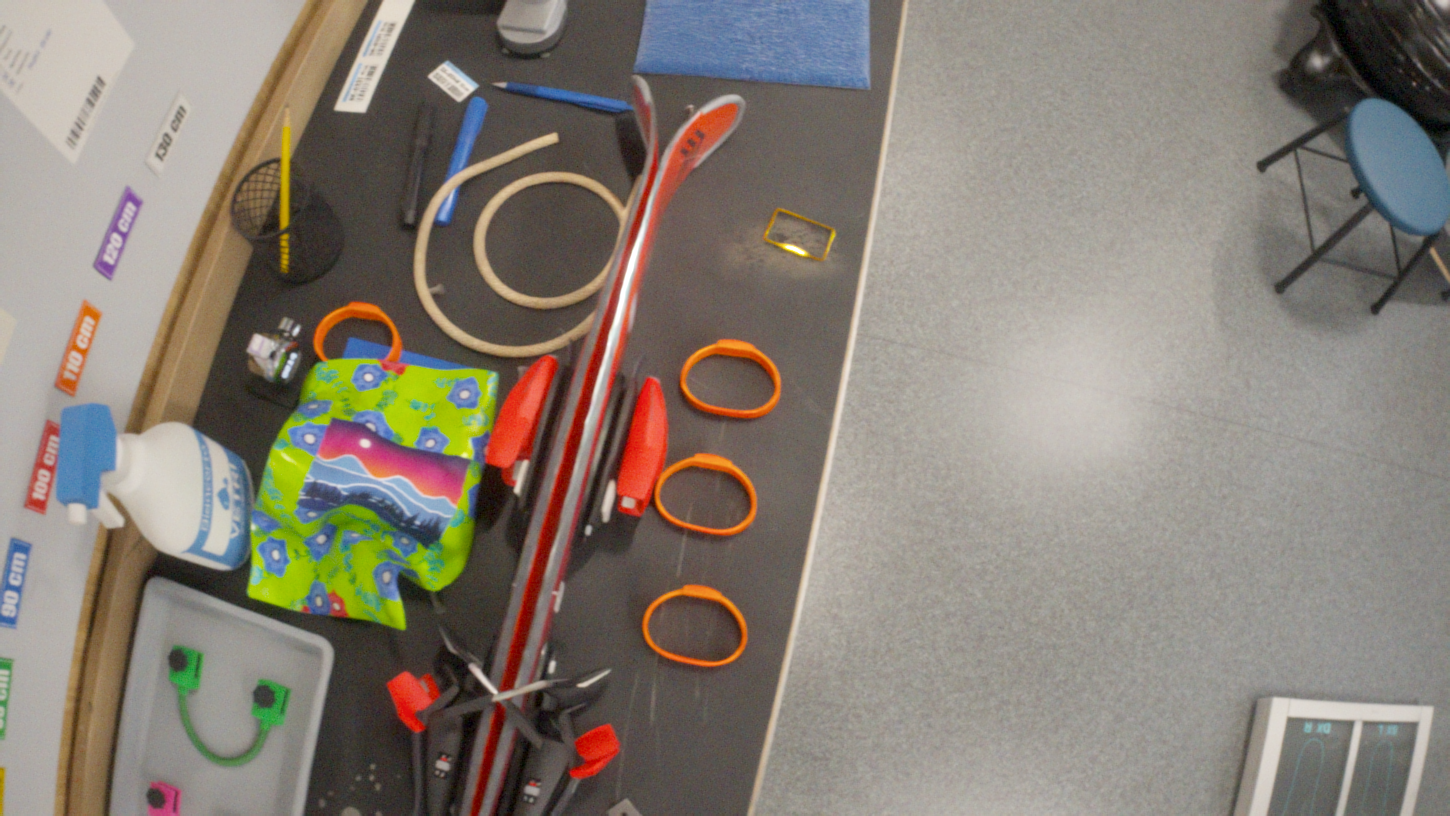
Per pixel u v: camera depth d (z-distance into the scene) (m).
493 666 0.665
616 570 0.772
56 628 0.609
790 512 0.789
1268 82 2.024
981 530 1.691
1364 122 1.535
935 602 1.652
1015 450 1.735
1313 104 2.014
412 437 0.769
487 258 0.851
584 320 0.834
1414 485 1.719
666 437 0.745
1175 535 1.689
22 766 0.549
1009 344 1.796
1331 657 1.609
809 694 1.603
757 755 0.730
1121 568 1.670
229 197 0.803
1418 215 1.477
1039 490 1.713
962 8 2.038
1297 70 1.915
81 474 0.518
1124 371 1.785
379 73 0.910
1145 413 1.760
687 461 0.782
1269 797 1.458
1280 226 1.898
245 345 0.823
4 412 0.524
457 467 0.762
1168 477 1.723
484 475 0.793
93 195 0.586
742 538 0.782
